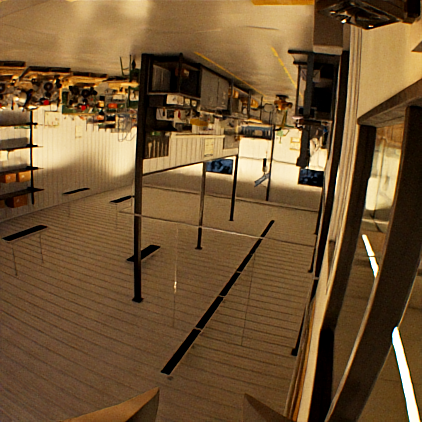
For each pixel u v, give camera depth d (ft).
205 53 15.558
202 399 12.485
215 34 11.919
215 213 41.878
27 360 13.313
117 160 51.866
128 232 32.530
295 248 31.229
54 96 20.535
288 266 26.953
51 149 37.846
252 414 0.436
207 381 13.607
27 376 12.304
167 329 17.398
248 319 18.785
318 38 1.797
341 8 0.870
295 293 22.331
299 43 11.847
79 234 30.792
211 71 20.361
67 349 14.659
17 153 32.881
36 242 27.708
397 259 2.130
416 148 1.921
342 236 5.590
